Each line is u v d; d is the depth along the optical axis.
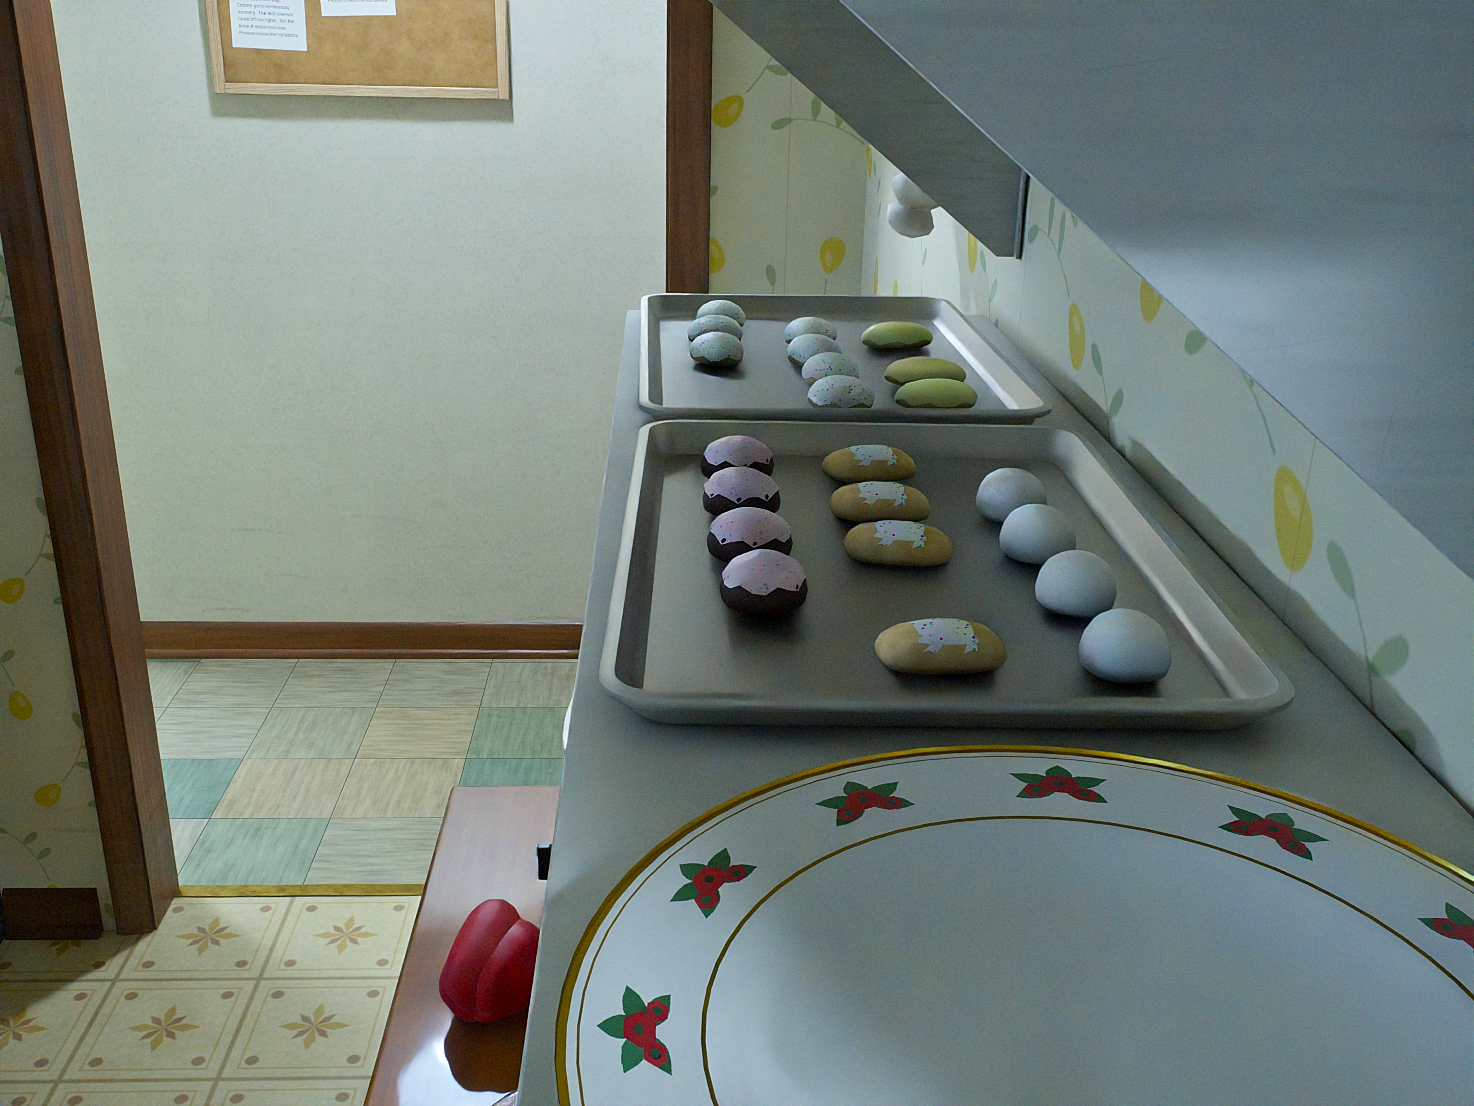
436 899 1.227
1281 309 0.203
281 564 3.318
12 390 2.053
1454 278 0.203
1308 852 0.420
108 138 2.953
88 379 2.110
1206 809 0.440
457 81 2.928
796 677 0.563
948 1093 0.344
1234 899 0.413
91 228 3.019
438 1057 1.046
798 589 0.612
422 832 2.699
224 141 2.965
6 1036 2.154
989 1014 0.371
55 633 2.196
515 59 2.930
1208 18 0.188
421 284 3.092
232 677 3.284
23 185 1.939
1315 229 0.199
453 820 1.345
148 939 2.379
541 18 2.903
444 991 1.065
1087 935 0.403
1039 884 0.423
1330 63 0.191
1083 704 0.512
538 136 2.989
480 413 3.205
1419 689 0.521
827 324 1.082
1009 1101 0.342
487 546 3.323
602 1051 0.332
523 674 3.331
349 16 2.874
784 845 0.418
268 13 2.864
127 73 2.908
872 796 0.442
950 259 1.397
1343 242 0.200
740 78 1.938
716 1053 0.340
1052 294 1.023
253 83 2.908
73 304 2.056
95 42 2.884
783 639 0.595
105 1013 2.206
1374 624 0.554
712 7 1.891
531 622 3.399
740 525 0.661
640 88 2.962
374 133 2.972
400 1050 1.052
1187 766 0.460
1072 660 0.583
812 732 0.524
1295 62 0.191
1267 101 0.193
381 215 3.035
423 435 3.218
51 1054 2.120
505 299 3.112
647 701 0.508
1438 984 0.371
